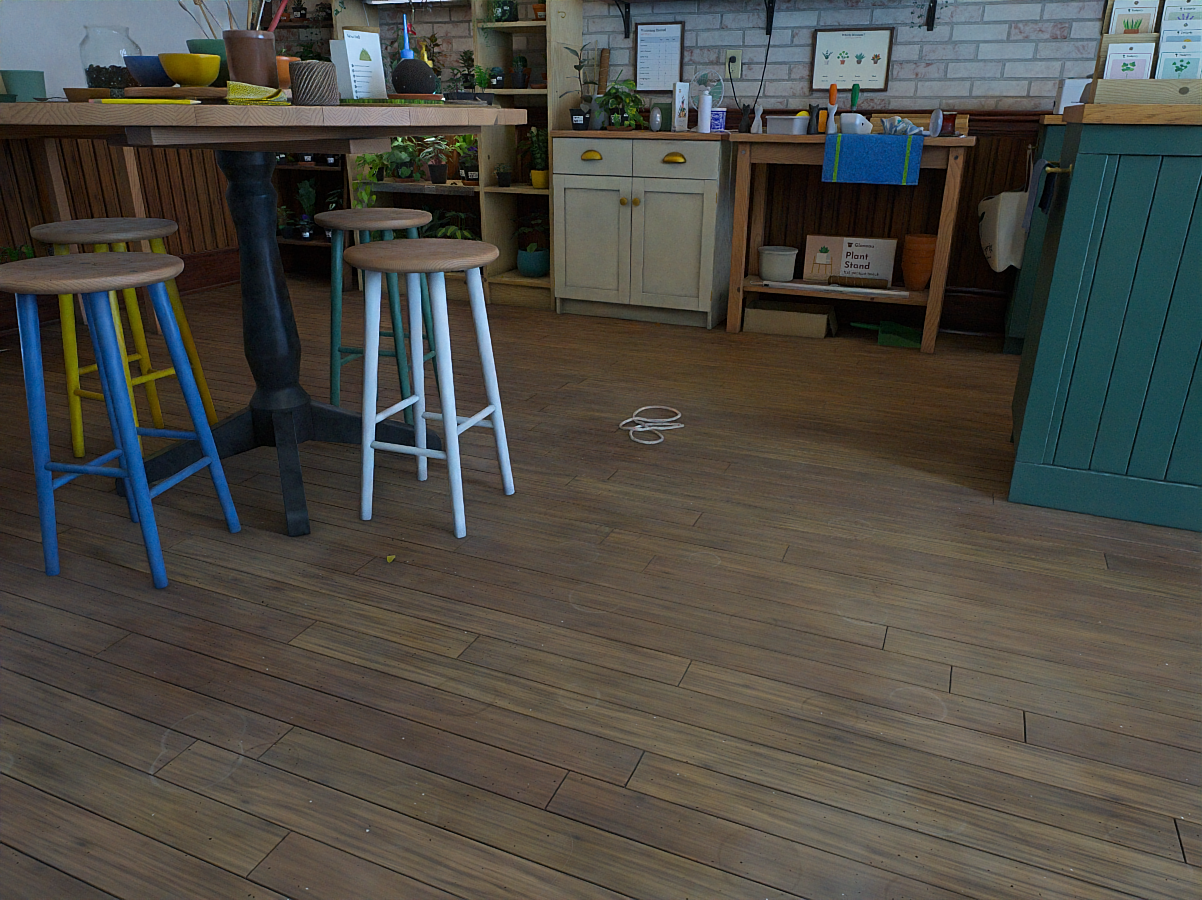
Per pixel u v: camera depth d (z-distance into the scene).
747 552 1.865
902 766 1.256
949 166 3.186
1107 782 1.230
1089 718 1.360
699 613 1.636
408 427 2.326
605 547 1.881
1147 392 1.927
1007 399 2.891
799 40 3.643
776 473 2.277
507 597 1.684
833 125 3.325
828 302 3.948
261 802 1.180
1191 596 1.710
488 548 1.872
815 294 3.590
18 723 1.327
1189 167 1.758
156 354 3.325
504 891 1.049
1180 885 1.065
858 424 2.646
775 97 3.760
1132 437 1.970
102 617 1.604
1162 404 1.923
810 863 1.092
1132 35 1.787
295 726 1.326
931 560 1.839
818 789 1.212
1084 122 1.775
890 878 1.071
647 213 3.712
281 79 1.784
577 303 4.038
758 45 3.716
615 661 1.490
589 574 1.770
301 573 1.764
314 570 1.776
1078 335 1.942
